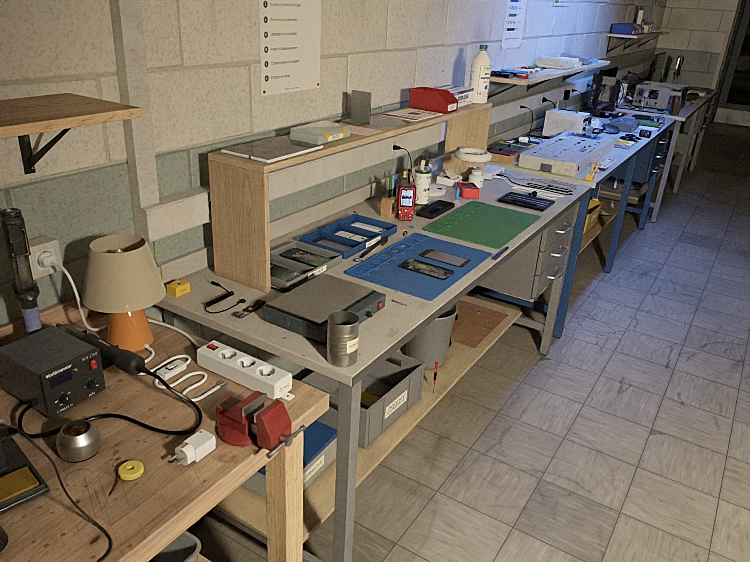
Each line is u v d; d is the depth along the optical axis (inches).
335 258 76.37
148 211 63.39
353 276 74.32
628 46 226.76
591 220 177.54
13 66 50.62
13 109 47.26
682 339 139.04
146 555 38.53
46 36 52.20
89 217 60.28
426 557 81.67
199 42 65.75
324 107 86.89
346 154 90.63
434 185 107.80
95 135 58.52
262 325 62.68
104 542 37.75
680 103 196.02
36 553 36.78
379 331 62.86
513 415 110.42
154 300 55.02
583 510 90.71
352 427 60.77
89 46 55.61
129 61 57.80
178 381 52.84
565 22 164.52
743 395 120.09
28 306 51.77
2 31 49.22
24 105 48.86
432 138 112.49
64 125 45.63
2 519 38.91
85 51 55.42
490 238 88.22
